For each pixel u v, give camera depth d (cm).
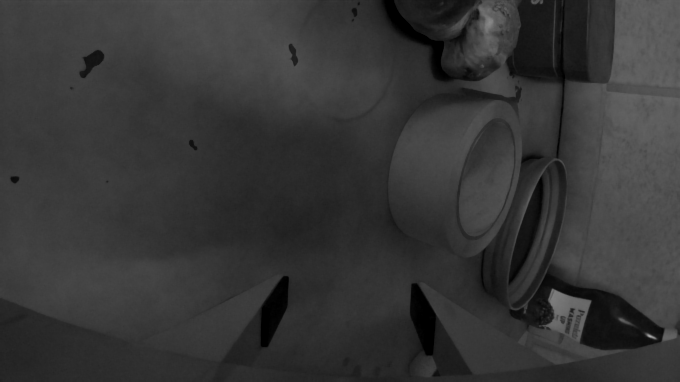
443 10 18.7
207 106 15.3
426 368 26.7
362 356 23.1
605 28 36.1
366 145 22.5
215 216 15.6
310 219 19.6
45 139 10.6
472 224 26.3
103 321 11.6
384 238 24.1
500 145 28.3
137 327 12.6
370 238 23.1
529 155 42.5
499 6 21.7
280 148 18.1
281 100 18.1
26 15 10.1
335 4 20.3
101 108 12.1
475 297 35.5
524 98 40.0
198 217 15.0
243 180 16.6
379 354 24.5
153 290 13.3
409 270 26.5
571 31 31.0
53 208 10.7
